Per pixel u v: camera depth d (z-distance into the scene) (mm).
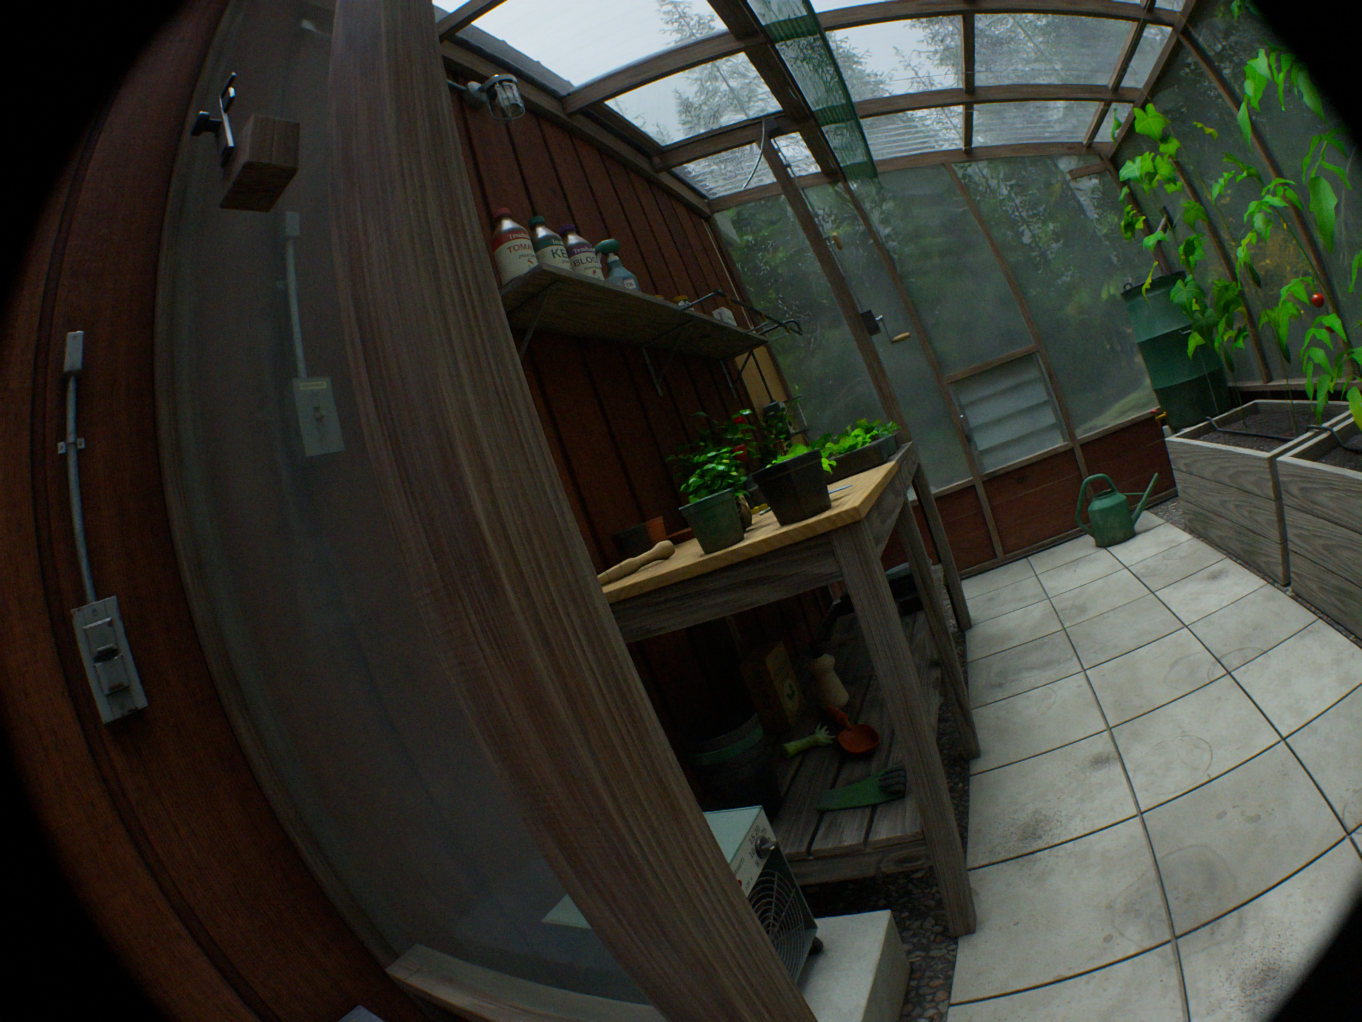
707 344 2092
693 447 1914
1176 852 637
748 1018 251
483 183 1268
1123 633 1550
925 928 844
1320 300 695
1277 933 294
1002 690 1655
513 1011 375
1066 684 1474
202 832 356
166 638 410
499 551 241
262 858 416
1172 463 1992
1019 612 2196
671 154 2432
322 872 456
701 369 2217
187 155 427
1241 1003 237
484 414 258
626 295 1331
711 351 2221
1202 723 911
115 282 362
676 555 1052
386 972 471
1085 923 631
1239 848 522
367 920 473
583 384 1439
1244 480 1291
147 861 267
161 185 413
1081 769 1068
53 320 260
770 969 293
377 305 245
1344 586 719
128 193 350
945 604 2747
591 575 294
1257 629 1046
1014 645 1925
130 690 319
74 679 267
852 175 2570
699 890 271
